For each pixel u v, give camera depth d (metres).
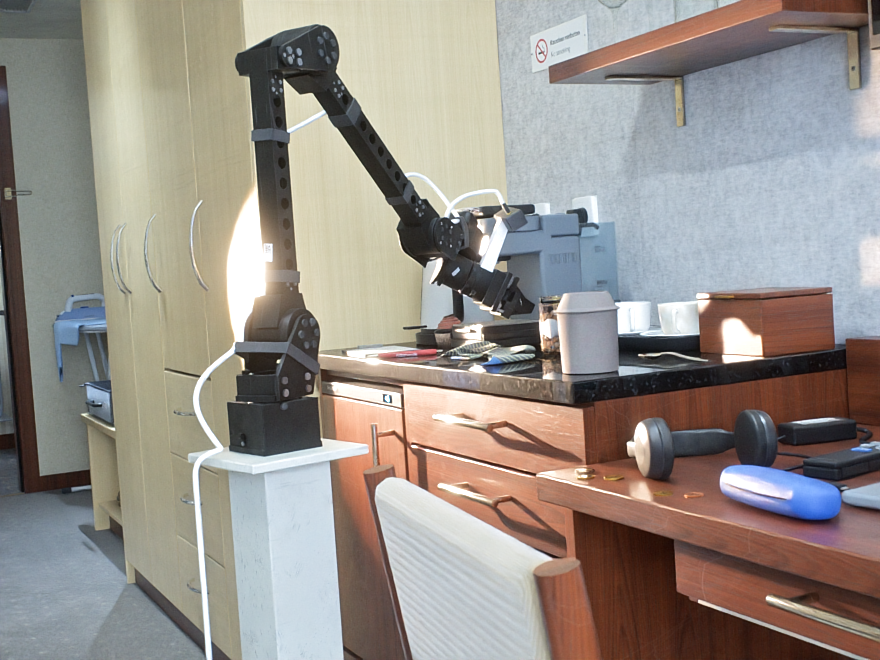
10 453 7.692
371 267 2.601
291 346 1.564
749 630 1.670
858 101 1.782
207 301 2.900
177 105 3.004
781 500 1.175
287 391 1.553
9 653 3.430
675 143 2.182
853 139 1.797
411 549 0.934
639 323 2.090
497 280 1.970
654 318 2.283
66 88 6.185
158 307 3.376
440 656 0.932
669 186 2.208
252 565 1.575
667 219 2.222
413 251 1.936
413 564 0.941
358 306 2.589
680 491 1.359
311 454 1.531
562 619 0.666
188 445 3.191
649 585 1.592
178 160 3.040
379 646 2.293
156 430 3.531
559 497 1.486
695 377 1.650
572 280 2.228
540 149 2.606
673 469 1.497
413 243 1.917
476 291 1.983
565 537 1.640
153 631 3.552
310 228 2.536
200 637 3.353
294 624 1.556
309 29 1.634
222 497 2.923
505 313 1.966
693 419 1.653
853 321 1.827
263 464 1.485
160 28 3.096
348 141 1.776
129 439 3.907
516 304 1.974
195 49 2.813
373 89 2.596
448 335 2.313
